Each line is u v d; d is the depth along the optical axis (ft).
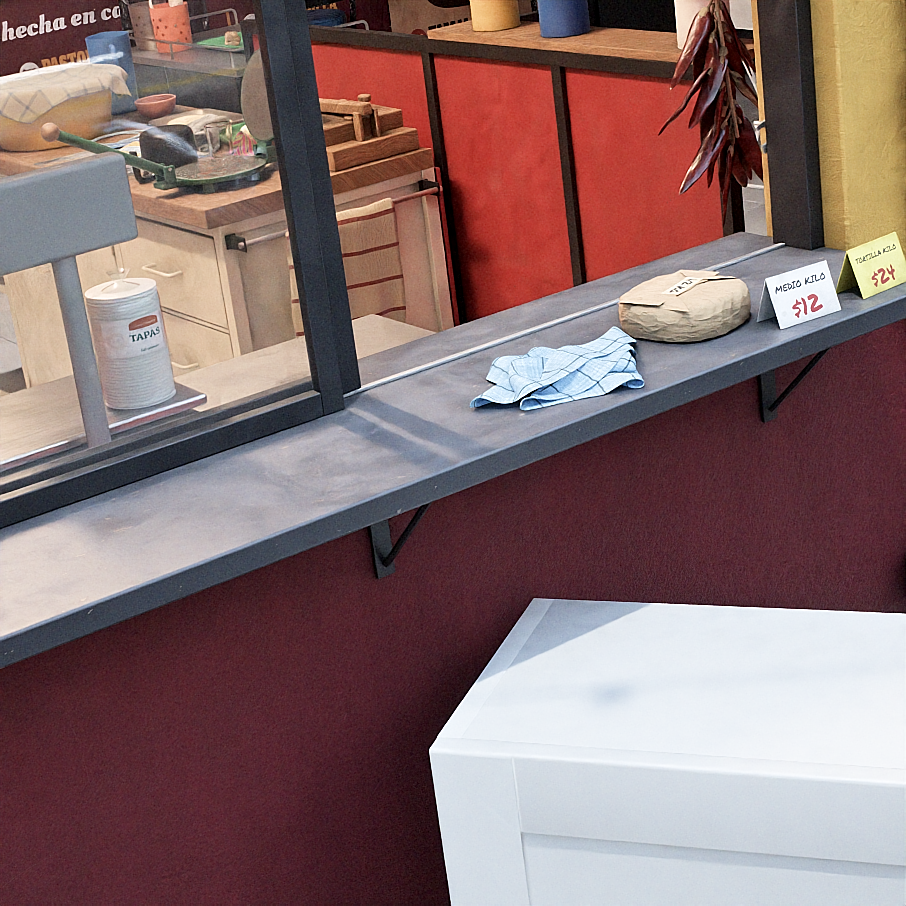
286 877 7.237
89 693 6.580
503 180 13.711
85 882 6.733
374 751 7.349
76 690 6.549
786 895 6.281
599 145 12.730
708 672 6.780
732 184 11.784
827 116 8.116
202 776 6.920
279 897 7.238
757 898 6.323
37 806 6.558
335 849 7.343
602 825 6.398
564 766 6.363
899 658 6.704
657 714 6.549
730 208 11.832
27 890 6.606
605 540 7.801
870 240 8.316
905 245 8.451
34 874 6.608
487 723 6.636
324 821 7.283
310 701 7.125
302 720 7.122
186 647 6.764
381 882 7.510
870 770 6.056
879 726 6.297
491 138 13.676
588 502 7.704
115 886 6.808
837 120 8.077
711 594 8.221
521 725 6.594
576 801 6.397
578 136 12.880
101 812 6.709
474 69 13.592
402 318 13.782
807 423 8.335
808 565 8.535
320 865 7.318
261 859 7.151
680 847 6.351
